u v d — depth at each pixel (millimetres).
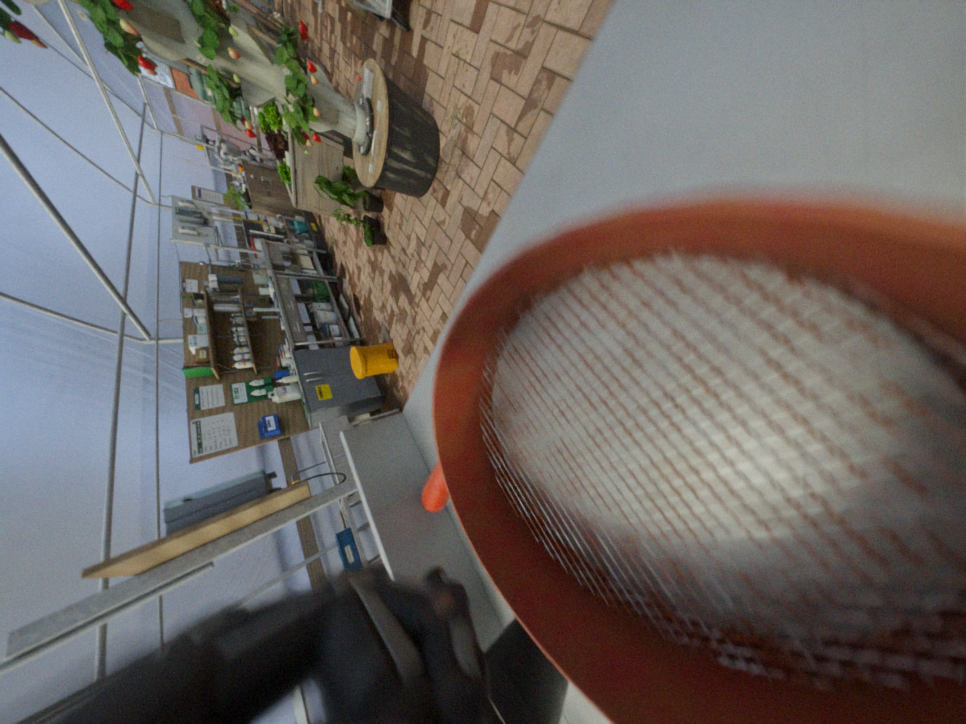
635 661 120
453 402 186
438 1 1218
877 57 67
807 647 87
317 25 2528
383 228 2185
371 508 298
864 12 67
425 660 52
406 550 290
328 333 3089
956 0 58
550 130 141
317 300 3336
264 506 504
